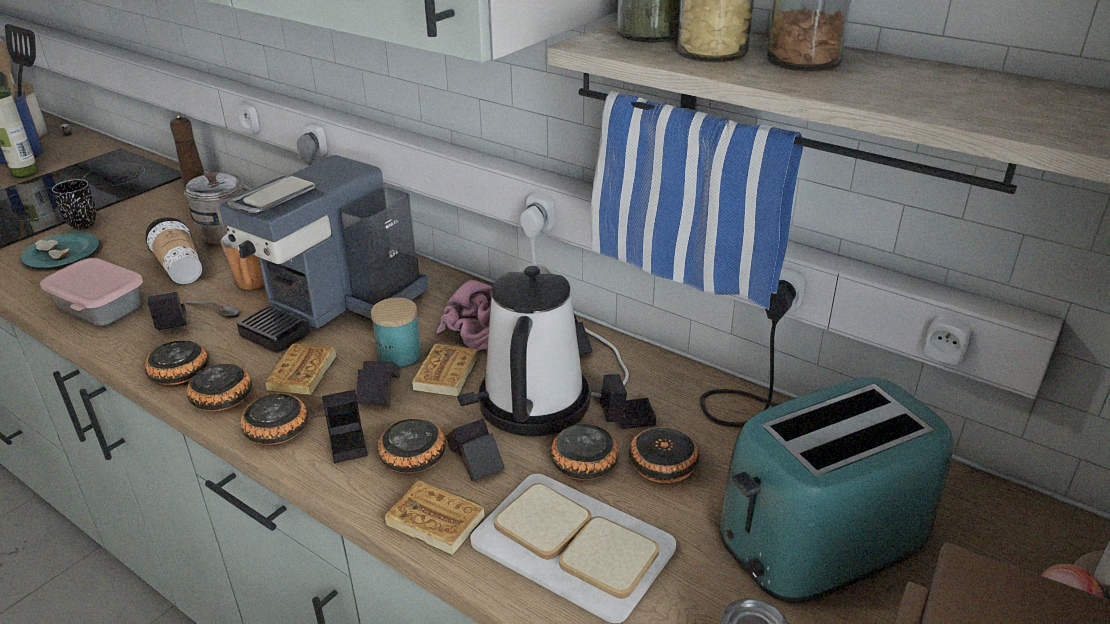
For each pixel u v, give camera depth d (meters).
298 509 1.364
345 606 1.426
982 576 0.862
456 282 1.754
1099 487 1.195
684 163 1.138
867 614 1.074
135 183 2.161
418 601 1.257
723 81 1.019
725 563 1.144
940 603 0.836
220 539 1.642
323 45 1.742
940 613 0.826
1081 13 0.964
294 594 1.540
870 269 1.234
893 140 1.150
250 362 1.533
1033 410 1.202
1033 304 1.137
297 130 1.836
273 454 1.332
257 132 1.927
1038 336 1.101
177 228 1.802
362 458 1.322
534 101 1.484
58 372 1.660
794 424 1.104
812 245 1.291
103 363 1.536
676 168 1.145
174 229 1.793
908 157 1.149
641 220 1.222
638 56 1.104
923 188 1.155
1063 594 0.843
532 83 1.469
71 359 1.596
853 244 1.251
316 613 1.397
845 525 1.029
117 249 1.887
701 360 1.512
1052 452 1.213
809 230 1.283
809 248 1.287
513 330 1.247
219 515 1.587
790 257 1.266
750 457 1.060
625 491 1.257
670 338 1.541
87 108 2.463
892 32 1.091
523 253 1.667
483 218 1.690
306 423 1.374
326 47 1.740
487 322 1.589
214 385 1.413
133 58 2.128
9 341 1.878
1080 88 0.983
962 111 0.927
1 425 2.248
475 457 1.271
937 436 1.063
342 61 1.730
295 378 1.460
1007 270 1.138
